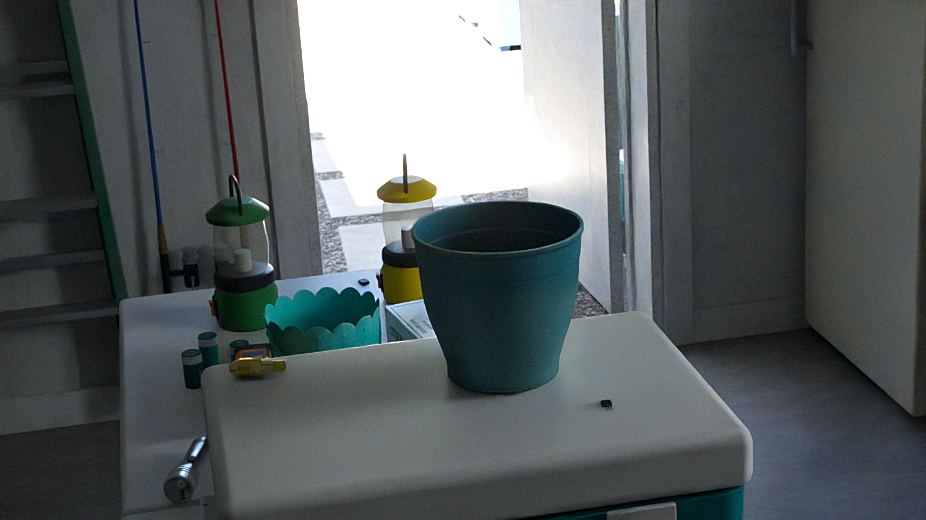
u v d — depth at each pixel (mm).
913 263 3986
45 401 4416
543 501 1600
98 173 4116
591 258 5086
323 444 1650
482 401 1726
